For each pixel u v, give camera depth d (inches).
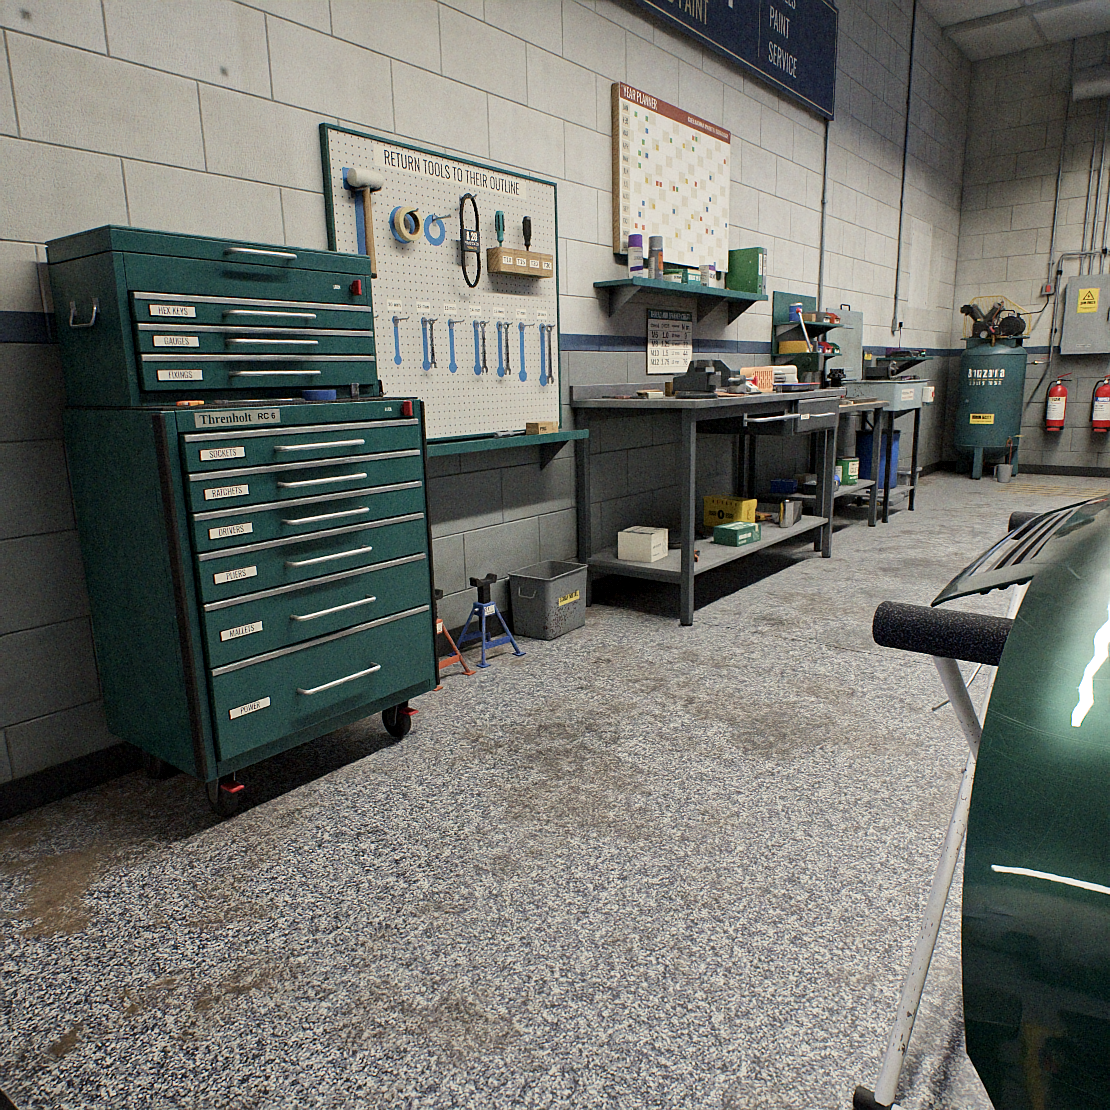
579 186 133.87
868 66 223.14
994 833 26.55
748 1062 48.92
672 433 165.41
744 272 171.50
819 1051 49.60
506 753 89.63
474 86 113.77
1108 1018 24.08
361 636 83.32
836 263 221.47
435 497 116.91
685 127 153.37
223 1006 54.18
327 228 98.02
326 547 78.76
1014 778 27.14
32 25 72.68
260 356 77.46
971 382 294.14
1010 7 253.75
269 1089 47.76
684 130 153.23
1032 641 31.41
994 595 147.23
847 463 201.08
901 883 65.59
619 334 147.27
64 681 81.02
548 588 125.10
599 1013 52.91
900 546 189.22
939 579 159.12
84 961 58.68
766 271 172.66
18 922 63.11
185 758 74.11
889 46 233.48
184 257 71.92
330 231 97.79
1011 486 279.09
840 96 210.93
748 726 95.15
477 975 56.50
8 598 76.37
